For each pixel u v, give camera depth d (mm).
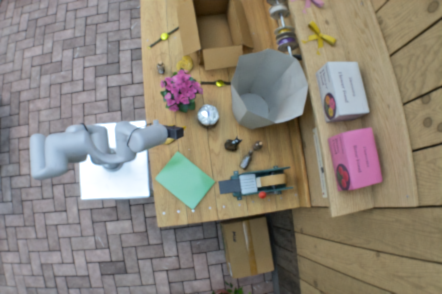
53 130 2324
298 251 1742
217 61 1457
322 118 955
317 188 1381
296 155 1543
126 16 2551
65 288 2136
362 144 854
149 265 2263
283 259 2041
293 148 1574
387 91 809
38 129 2308
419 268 720
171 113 1550
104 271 2208
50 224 2206
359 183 835
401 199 789
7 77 2331
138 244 2279
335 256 1273
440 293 616
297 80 1297
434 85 632
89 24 2501
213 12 1635
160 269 2269
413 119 734
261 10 1709
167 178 1489
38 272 2122
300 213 1670
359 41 904
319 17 1017
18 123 2290
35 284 2099
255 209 1528
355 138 854
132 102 2442
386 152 850
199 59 1546
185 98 1328
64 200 2253
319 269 1450
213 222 2376
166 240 2311
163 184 1482
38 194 2229
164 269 2273
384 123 845
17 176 2223
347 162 844
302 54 991
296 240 1765
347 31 962
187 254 2313
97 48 2474
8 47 2371
